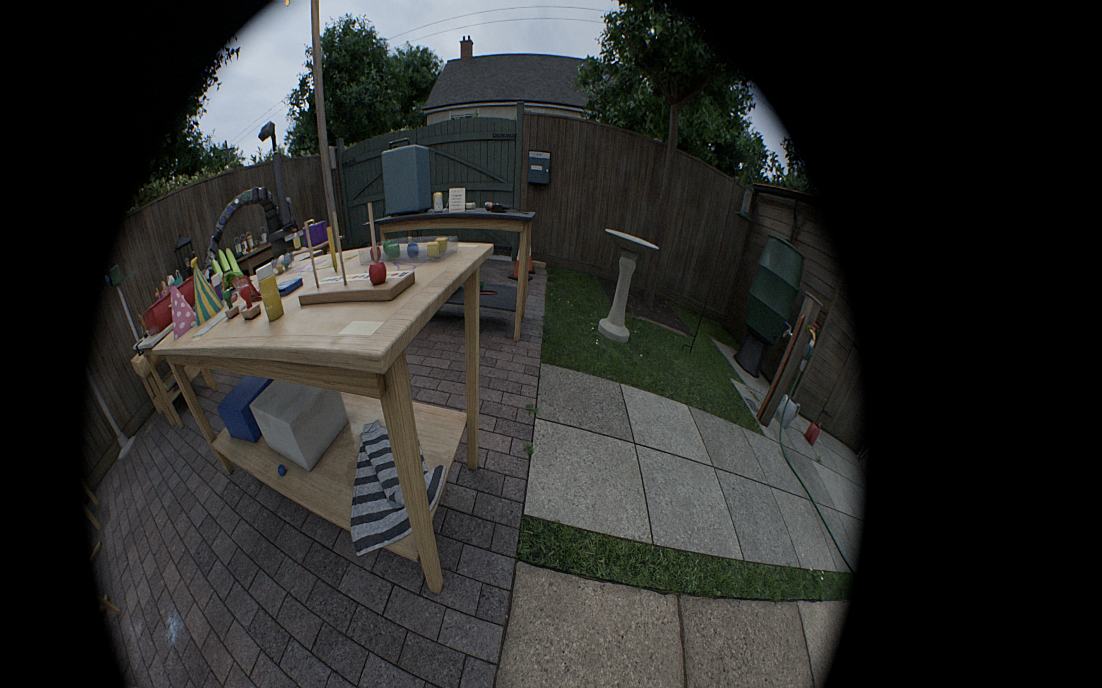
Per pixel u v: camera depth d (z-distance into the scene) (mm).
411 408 423
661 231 2209
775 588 624
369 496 772
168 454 1163
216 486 1018
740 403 1517
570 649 677
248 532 879
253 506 963
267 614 689
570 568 838
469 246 665
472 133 2725
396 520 707
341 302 395
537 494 1032
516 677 639
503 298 1875
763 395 1652
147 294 1236
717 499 962
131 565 611
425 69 11313
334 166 1419
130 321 644
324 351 285
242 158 15455
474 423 973
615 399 1440
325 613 727
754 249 1901
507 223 1409
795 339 937
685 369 1768
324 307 389
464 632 723
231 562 781
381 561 859
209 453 1173
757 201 1639
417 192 1485
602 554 861
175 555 732
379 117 8123
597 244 3105
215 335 412
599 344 1843
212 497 971
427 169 1516
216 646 567
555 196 2934
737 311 2437
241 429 896
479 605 775
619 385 1540
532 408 1377
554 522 952
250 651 597
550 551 881
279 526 914
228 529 873
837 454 1110
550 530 933
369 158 3155
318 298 400
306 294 403
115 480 943
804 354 860
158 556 701
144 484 968
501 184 3060
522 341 1872
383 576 827
